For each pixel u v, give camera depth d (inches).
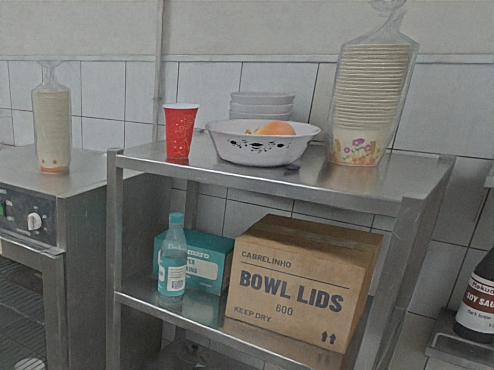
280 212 51.97
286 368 37.50
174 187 60.19
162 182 55.71
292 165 35.60
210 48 51.21
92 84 63.58
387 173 34.67
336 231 41.17
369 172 35.00
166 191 56.97
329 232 40.96
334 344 37.72
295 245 38.31
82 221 46.39
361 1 40.98
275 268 38.55
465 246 41.74
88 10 60.14
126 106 61.06
